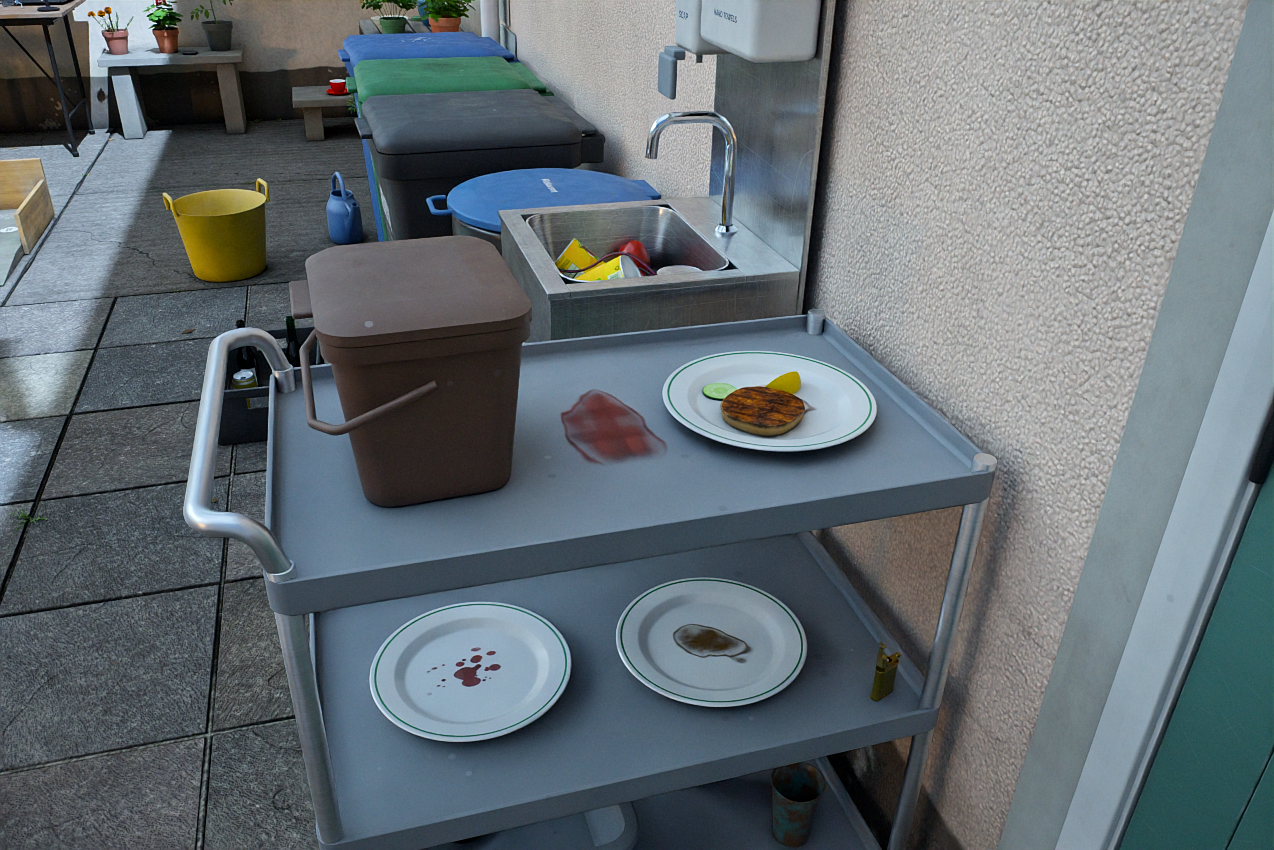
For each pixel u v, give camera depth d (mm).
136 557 2329
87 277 3858
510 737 1221
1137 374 931
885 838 1549
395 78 2750
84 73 5811
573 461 1117
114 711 1908
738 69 1647
